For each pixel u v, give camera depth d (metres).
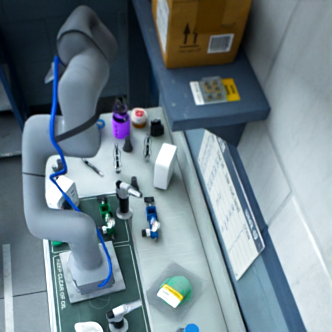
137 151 1.174
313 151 0.491
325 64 0.439
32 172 0.681
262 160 0.642
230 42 0.579
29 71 2.069
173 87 0.593
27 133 0.650
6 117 2.269
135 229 1.053
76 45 0.608
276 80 0.553
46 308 1.902
